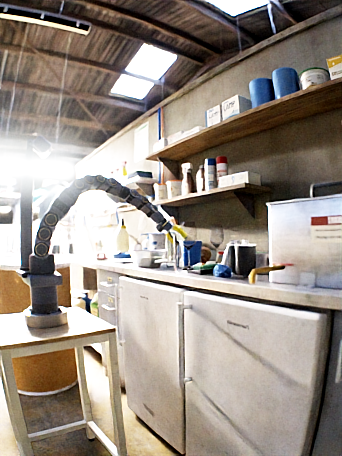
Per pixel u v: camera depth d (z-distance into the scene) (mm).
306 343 662
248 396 810
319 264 748
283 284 836
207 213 1910
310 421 647
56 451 1098
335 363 637
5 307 1628
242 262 1014
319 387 662
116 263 1788
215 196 1676
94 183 1102
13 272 1617
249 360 814
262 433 753
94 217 3612
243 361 833
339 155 1164
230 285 915
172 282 1174
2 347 709
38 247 927
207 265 1193
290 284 829
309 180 1303
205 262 1609
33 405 1495
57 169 4842
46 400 1580
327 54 1134
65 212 986
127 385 1505
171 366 1147
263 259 1075
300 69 1275
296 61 1286
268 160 1498
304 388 655
